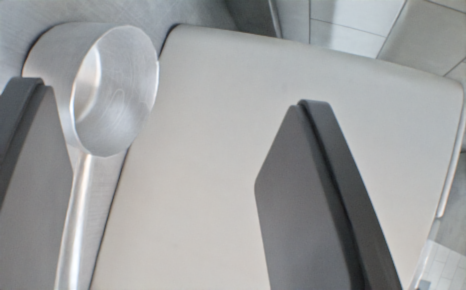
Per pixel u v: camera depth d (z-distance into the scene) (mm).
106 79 209
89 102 208
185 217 253
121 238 267
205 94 260
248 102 249
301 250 53
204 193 251
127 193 270
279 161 65
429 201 205
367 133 223
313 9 363
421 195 207
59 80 137
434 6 263
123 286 262
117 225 269
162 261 255
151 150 267
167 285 251
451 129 206
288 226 59
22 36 144
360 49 422
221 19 383
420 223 205
